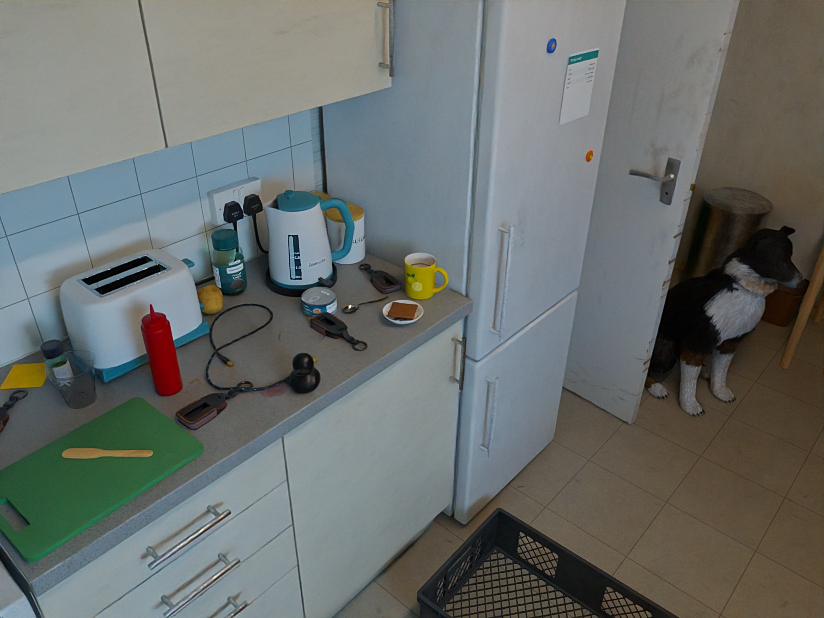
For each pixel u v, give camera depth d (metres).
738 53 3.143
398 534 1.949
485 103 1.494
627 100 2.184
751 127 3.232
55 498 1.155
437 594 2.042
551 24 1.516
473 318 1.791
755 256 2.371
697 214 3.577
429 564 2.131
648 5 2.024
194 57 1.211
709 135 3.376
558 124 1.704
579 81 1.700
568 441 2.603
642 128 2.181
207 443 1.288
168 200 1.644
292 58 1.371
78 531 1.104
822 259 2.715
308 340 1.576
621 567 2.129
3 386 1.419
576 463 2.505
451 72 1.522
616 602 2.026
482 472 2.150
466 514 2.182
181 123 1.239
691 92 2.025
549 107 1.641
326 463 1.546
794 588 2.073
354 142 1.828
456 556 1.958
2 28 0.974
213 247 1.678
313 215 1.673
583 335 2.684
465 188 1.630
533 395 2.236
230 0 1.224
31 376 1.448
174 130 1.234
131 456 1.236
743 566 2.137
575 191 1.916
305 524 1.573
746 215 3.108
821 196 3.148
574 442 2.599
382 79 1.584
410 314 1.627
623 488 2.405
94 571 1.147
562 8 1.526
